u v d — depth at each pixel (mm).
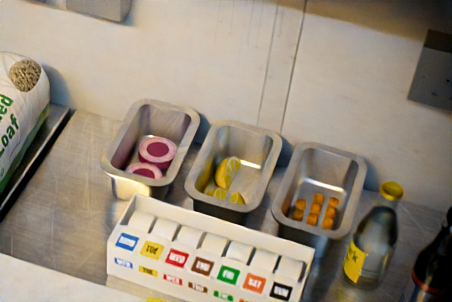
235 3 1161
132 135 1285
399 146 1215
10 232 1183
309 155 1246
